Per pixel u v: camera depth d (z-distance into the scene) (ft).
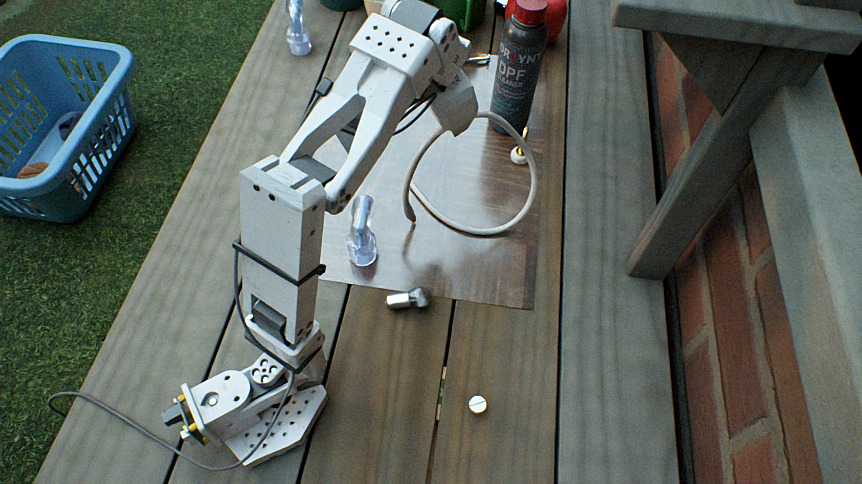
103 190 5.634
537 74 2.180
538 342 1.904
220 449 1.678
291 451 1.683
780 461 1.303
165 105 6.298
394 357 1.855
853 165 1.184
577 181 2.292
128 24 7.021
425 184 2.249
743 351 1.536
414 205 2.190
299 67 2.592
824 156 1.195
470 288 2.003
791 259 1.170
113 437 1.684
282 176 1.175
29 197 4.941
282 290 1.327
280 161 1.271
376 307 1.950
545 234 2.144
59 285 5.050
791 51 1.245
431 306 1.961
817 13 1.145
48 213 5.206
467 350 1.878
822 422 1.005
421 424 1.741
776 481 1.308
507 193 2.241
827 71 1.345
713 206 1.687
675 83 2.401
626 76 2.649
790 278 1.164
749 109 1.385
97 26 6.977
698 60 1.306
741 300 1.586
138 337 1.857
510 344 1.896
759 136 1.377
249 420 1.633
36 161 5.785
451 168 2.299
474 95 1.531
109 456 1.655
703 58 1.300
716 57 1.294
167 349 1.839
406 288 1.993
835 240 1.077
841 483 0.937
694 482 1.711
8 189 4.610
